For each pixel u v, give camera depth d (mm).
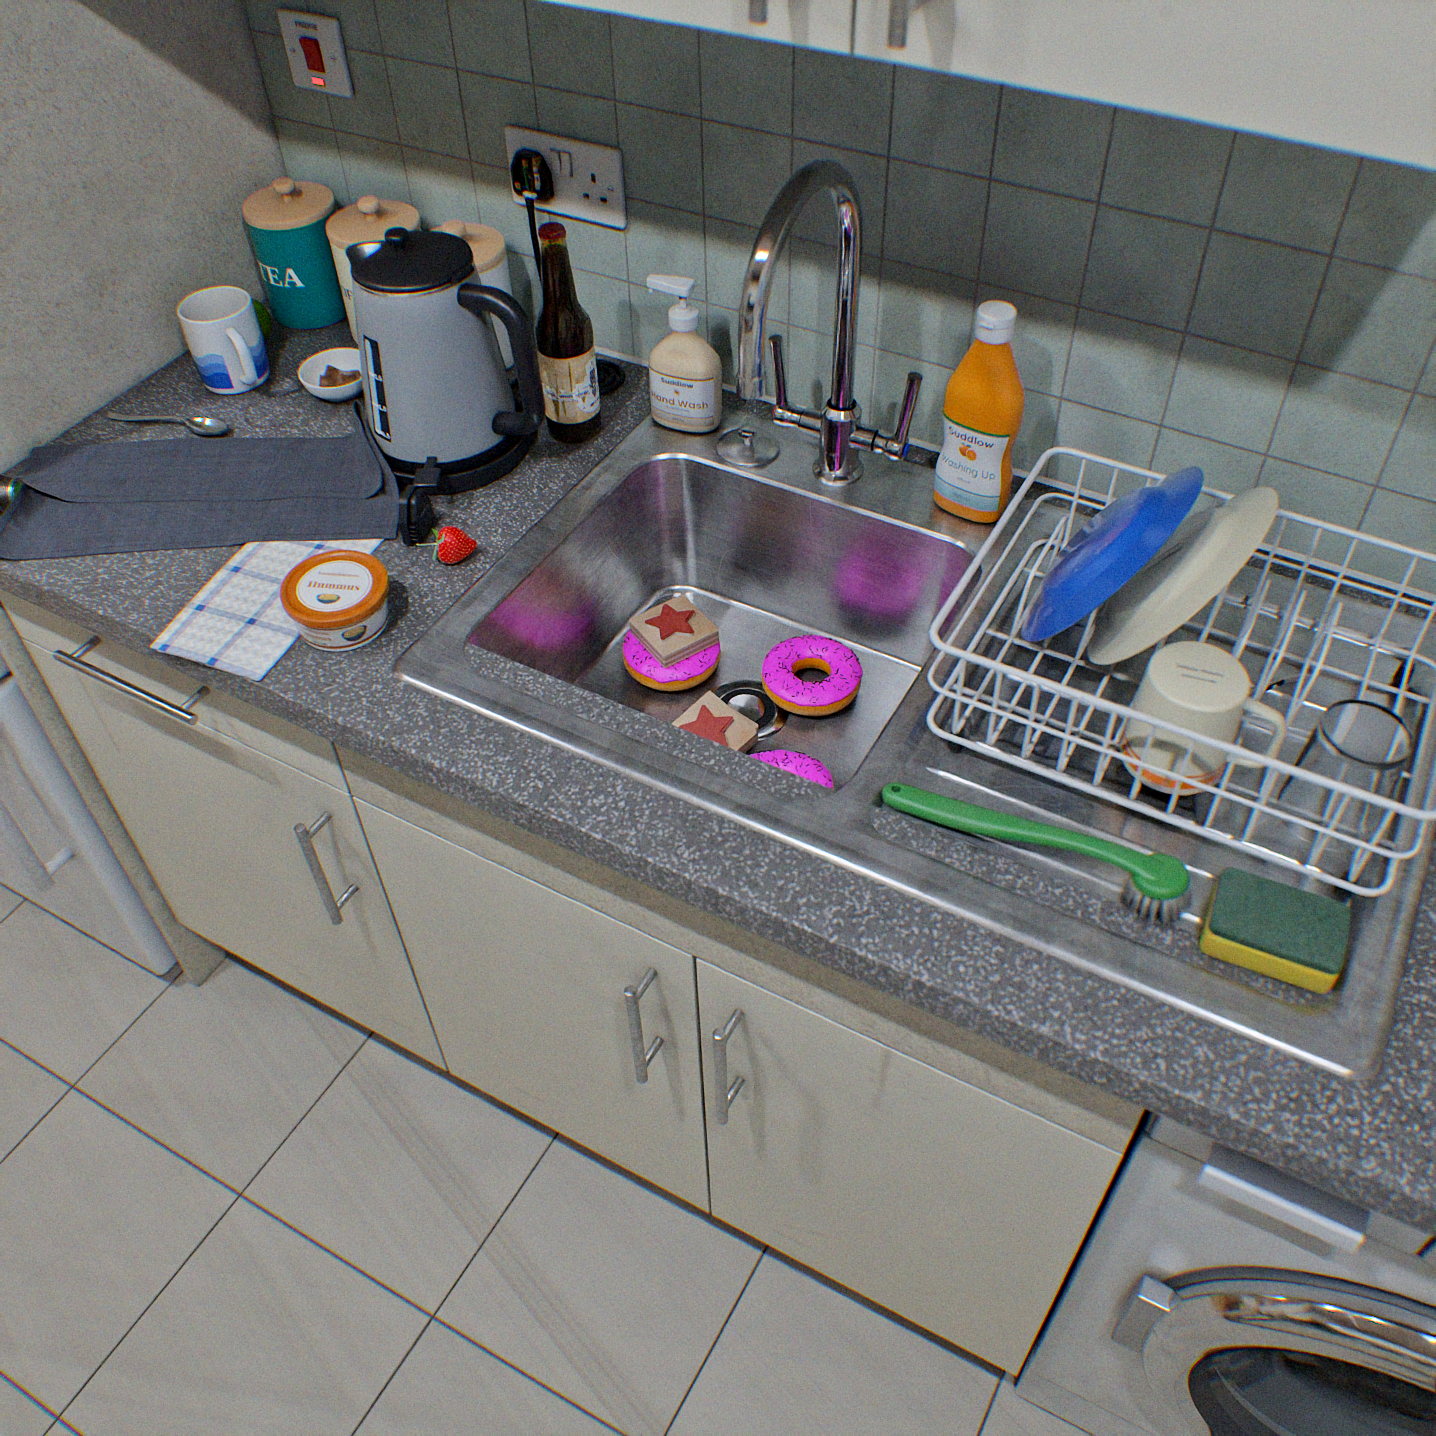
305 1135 1835
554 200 1415
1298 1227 978
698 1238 1727
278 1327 1654
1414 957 950
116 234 1419
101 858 1768
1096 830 1039
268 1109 1863
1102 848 979
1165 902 959
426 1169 1799
